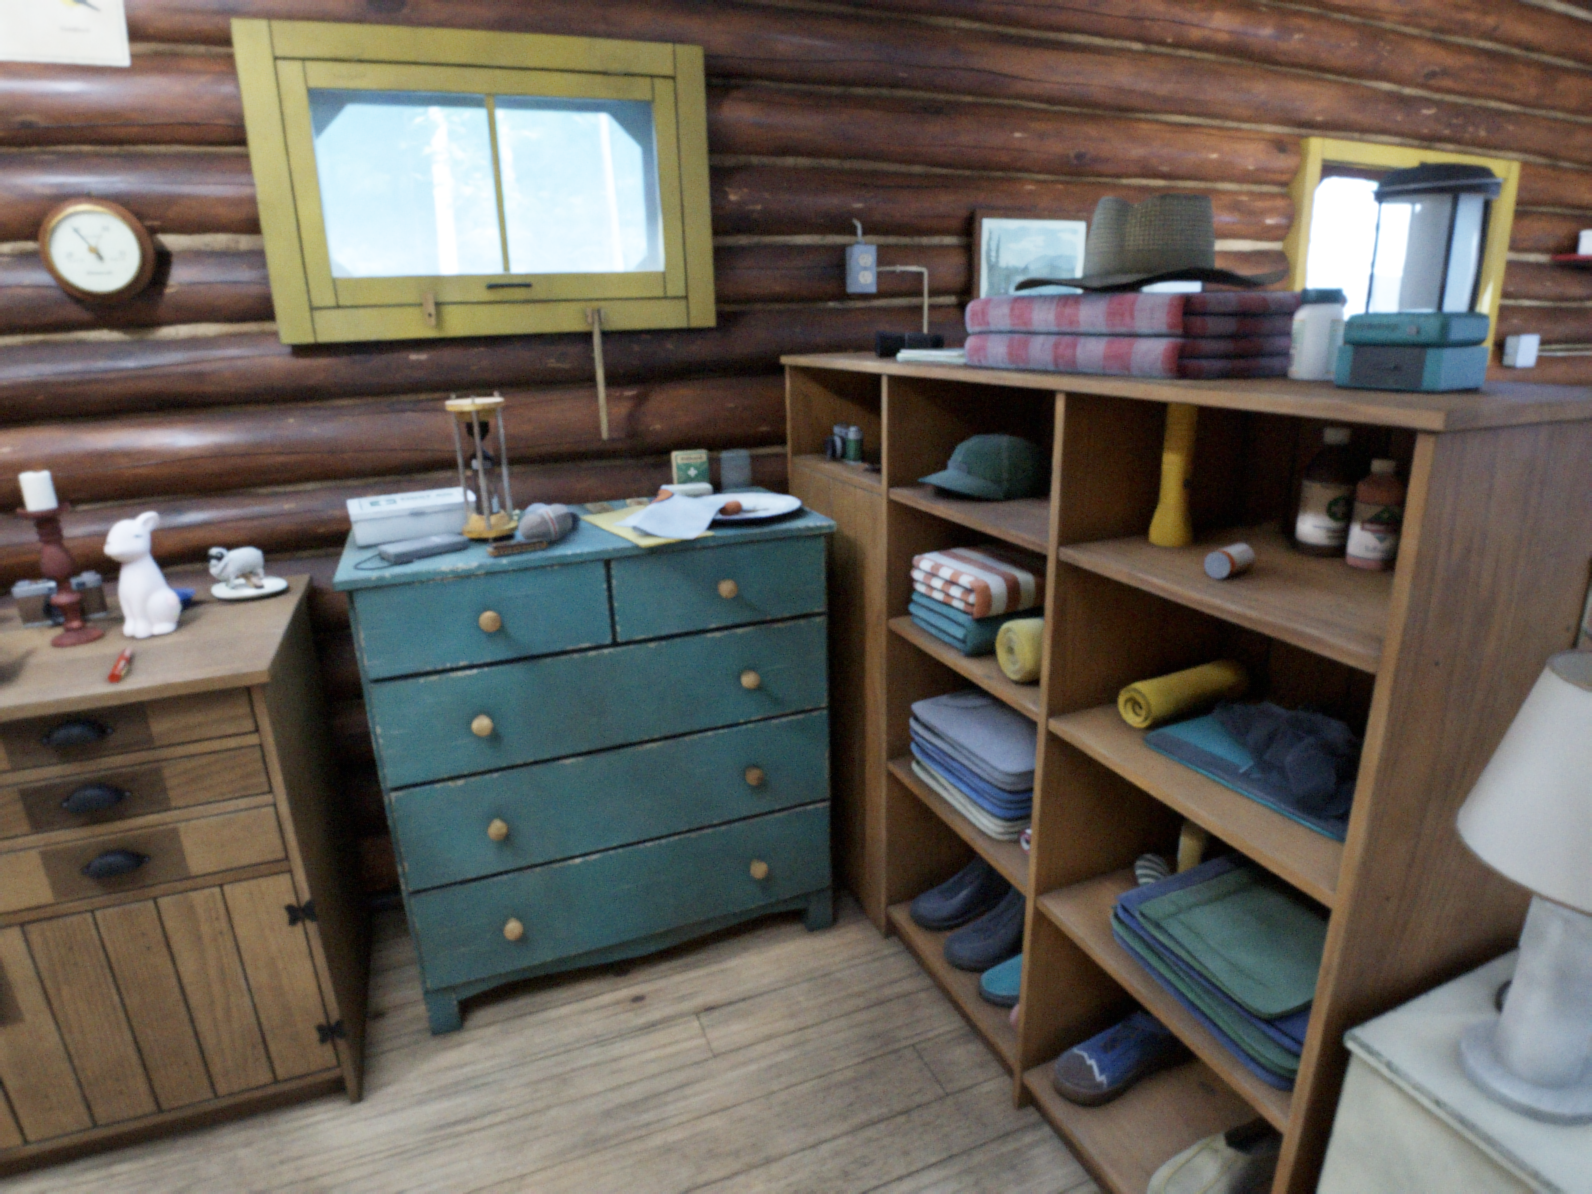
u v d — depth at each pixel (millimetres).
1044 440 1775
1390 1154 876
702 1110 1566
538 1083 1628
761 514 1819
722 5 1880
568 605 1596
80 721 1252
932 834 1967
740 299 2074
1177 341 1031
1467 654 838
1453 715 857
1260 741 1200
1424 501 755
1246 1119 1403
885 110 2058
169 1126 1502
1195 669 1336
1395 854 882
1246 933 1163
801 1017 1777
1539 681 751
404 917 2107
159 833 1340
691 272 1958
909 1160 1458
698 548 1661
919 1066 1649
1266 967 1100
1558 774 702
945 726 1677
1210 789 1106
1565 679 709
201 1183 1421
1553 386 929
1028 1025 1492
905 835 1938
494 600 1544
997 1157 1457
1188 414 1176
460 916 1674
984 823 1580
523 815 1669
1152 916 1207
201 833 1363
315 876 1518
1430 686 828
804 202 2037
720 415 2101
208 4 1535
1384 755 828
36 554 1656
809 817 1916
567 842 1717
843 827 2136
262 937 1441
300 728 1588
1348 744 1123
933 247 2219
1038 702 1372
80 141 1544
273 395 1764
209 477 1746
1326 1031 925
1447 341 832
